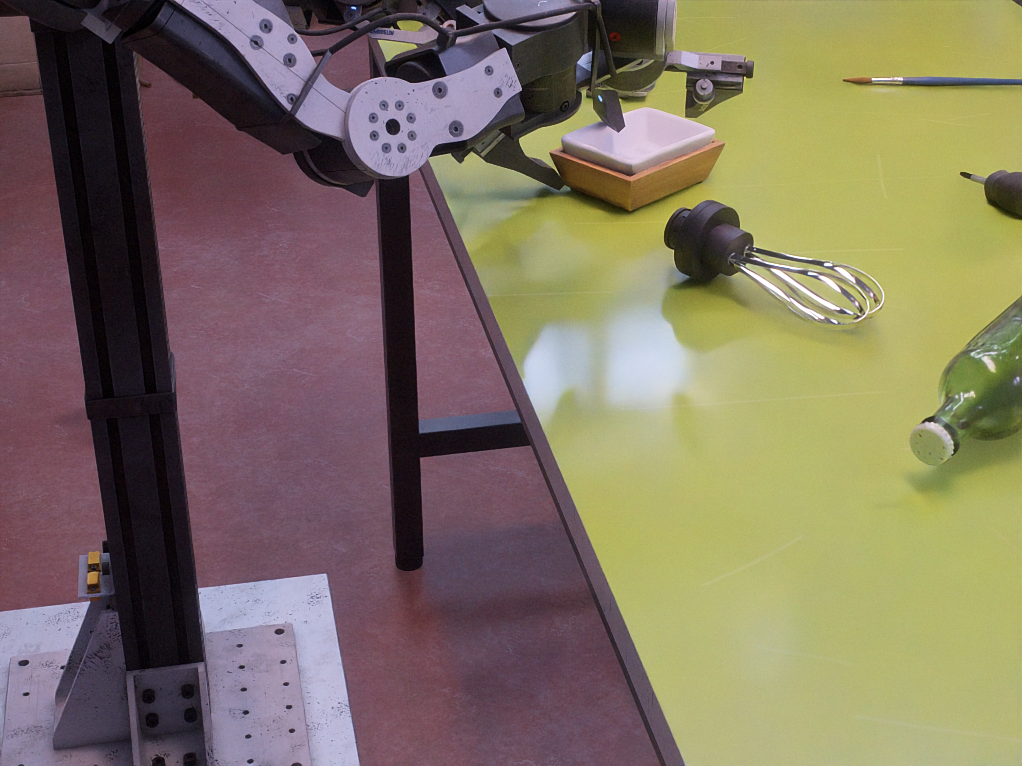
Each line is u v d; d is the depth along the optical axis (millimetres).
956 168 1570
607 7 1135
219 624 1542
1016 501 1090
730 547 1048
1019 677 939
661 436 1162
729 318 1313
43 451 2713
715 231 1339
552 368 1246
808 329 1296
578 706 2170
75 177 1174
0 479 2642
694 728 904
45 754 1379
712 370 1242
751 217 1477
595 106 1524
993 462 1131
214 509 2566
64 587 2397
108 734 1387
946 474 1118
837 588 1011
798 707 918
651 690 937
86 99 1141
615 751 2096
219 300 3172
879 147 1616
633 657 972
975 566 1029
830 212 1485
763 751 888
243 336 3047
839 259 1403
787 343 1277
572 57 1102
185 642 1371
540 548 2472
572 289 1358
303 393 2868
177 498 1297
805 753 886
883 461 1133
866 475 1118
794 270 1289
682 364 1250
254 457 2693
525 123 1118
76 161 1169
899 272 1381
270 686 1451
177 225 3467
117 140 1167
